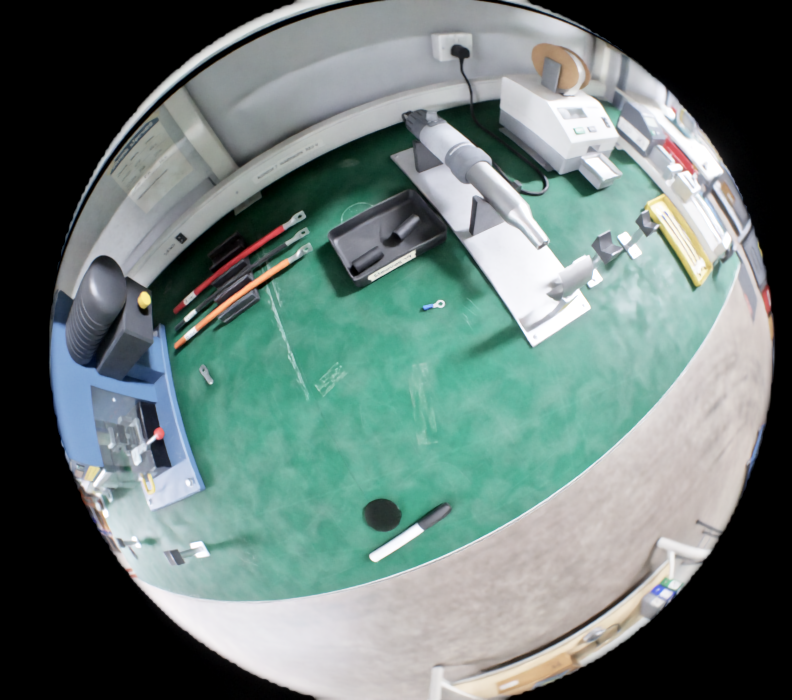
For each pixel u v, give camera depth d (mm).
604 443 362
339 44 316
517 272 429
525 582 994
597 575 934
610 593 869
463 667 834
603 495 1059
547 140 434
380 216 477
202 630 860
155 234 469
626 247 425
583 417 375
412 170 497
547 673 471
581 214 453
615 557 947
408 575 1065
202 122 298
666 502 971
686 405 1088
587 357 395
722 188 1190
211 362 450
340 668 863
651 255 422
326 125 452
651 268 416
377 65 408
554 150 438
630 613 628
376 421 403
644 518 978
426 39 363
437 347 420
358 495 380
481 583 1021
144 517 383
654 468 1043
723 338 1121
